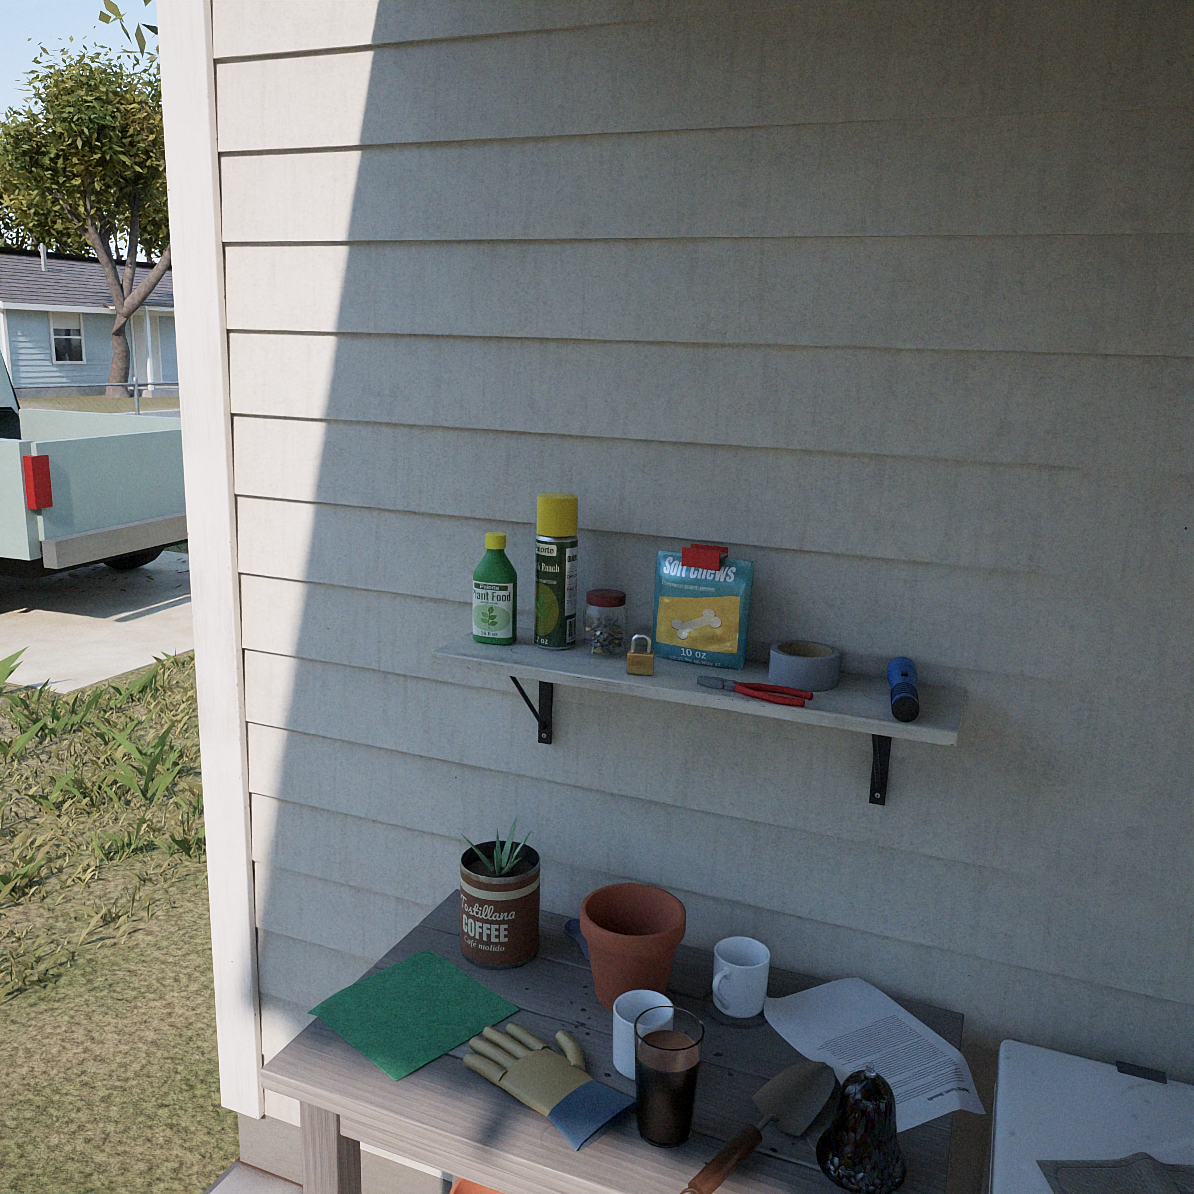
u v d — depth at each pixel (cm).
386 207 173.0
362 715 195.7
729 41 148.1
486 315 169.9
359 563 189.1
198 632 203.8
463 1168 137.1
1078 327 138.2
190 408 193.7
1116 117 132.6
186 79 179.9
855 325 148.7
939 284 143.8
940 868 160.3
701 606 156.5
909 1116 137.1
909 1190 125.1
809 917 169.2
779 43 145.6
